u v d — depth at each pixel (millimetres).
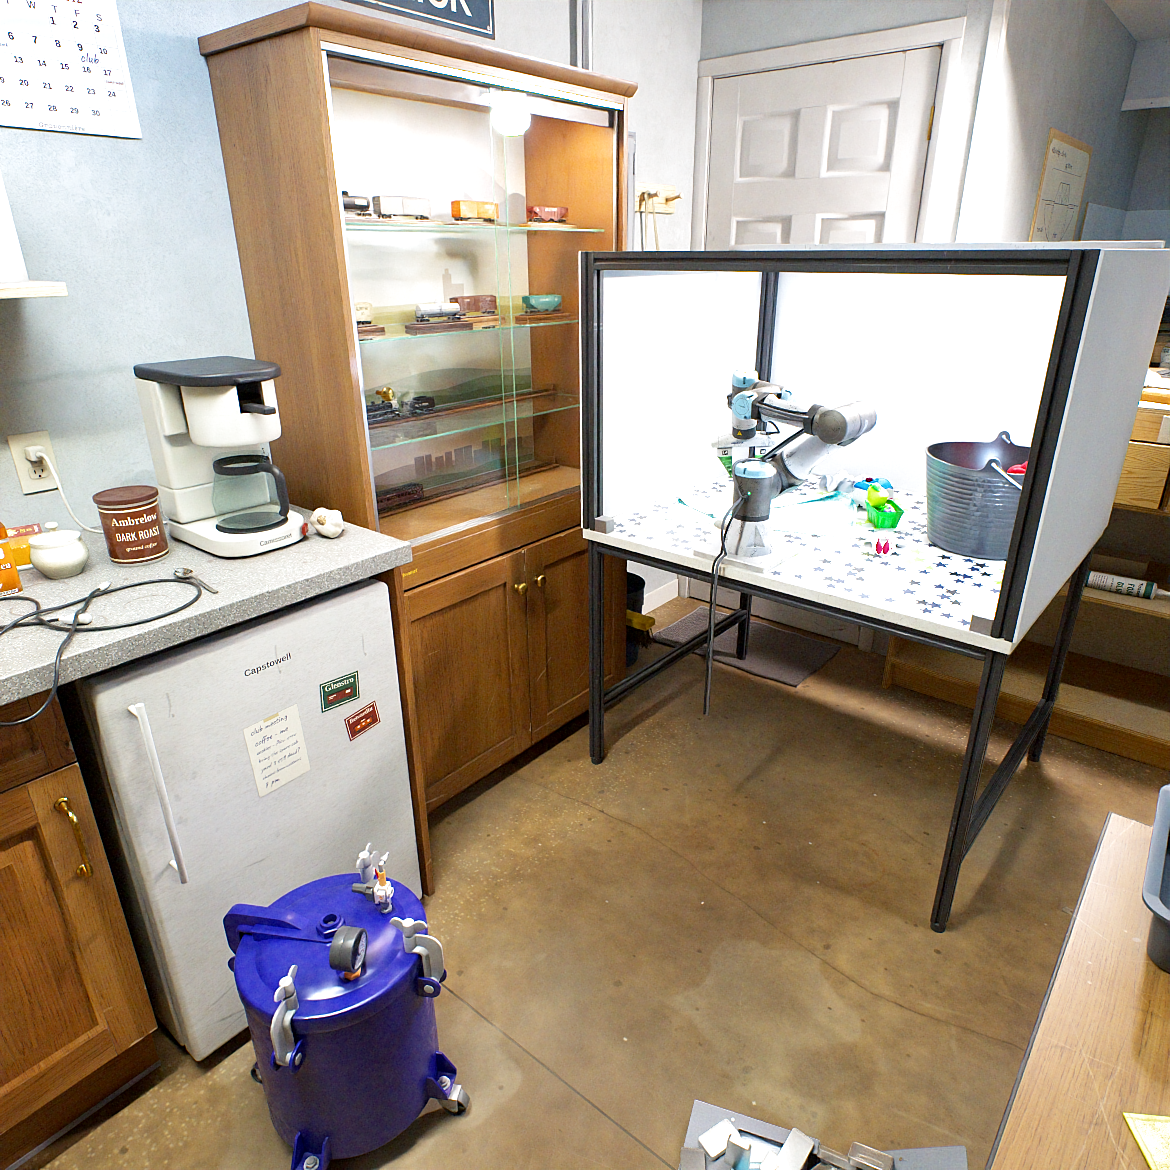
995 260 1350
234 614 1313
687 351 2319
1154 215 4374
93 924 1298
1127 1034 768
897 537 2071
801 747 2509
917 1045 1568
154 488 1472
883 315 2364
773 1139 1370
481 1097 1474
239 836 1437
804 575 1831
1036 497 1411
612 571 2506
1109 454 1844
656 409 2273
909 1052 1554
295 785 1506
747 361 2591
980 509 1858
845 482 2441
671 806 2245
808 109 2653
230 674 1345
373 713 1611
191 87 1612
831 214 2709
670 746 2517
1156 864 867
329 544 1560
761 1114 1443
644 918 1868
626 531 2124
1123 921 897
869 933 1825
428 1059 1390
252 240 1709
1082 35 2919
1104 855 995
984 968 1735
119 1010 1371
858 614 1713
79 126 1480
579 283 1911
